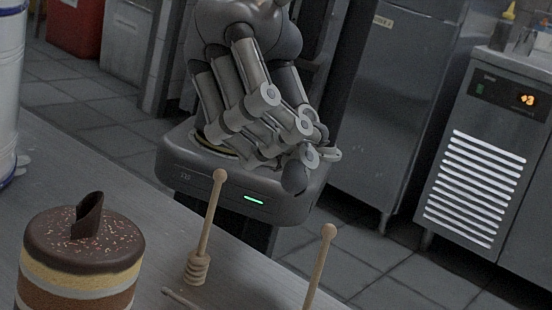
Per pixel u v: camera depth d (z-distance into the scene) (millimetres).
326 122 1248
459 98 2506
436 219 2629
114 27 3795
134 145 3028
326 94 1238
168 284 581
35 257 451
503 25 2412
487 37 2760
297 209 1115
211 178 1116
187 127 1229
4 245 574
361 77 2651
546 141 2359
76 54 4034
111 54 3853
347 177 2757
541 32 2787
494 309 2473
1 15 585
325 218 2825
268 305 590
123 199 704
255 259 658
